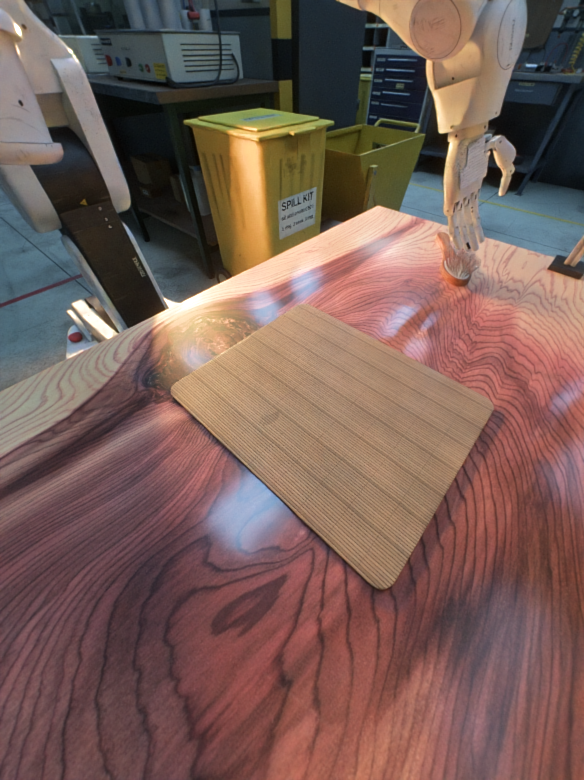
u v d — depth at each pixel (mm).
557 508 295
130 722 200
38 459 323
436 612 240
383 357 428
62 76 482
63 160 545
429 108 3188
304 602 243
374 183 1683
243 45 1617
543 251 2275
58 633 229
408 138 1961
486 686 213
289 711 204
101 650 223
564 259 611
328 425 351
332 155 1631
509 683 214
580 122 2980
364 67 5848
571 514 291
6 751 191
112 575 254
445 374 412
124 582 251
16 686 210
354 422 354
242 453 326
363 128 2107
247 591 248
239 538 274
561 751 193
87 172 571
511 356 437
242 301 522
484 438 346
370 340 452
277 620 236
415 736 197
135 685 211
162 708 204
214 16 1631
